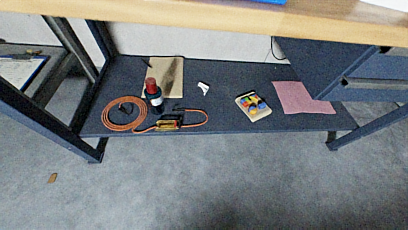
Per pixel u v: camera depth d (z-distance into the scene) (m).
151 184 0.868
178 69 1.063
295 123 0.943
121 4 0.232
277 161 1.055
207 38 1.102
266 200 0.902
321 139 1.215
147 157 0.951
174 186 0.878
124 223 0.753
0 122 0.952
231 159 1.018
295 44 0.687
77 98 1.128
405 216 0.958
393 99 0.622
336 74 0.499
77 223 0.730
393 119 0.811
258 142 1.121
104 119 0.776
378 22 0.310
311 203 0.926
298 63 0.669
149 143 1.005
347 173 1.075
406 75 0.500
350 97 0.578
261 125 0.898
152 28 1.007
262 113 0.927
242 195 0.900
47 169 0.841
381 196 1.012
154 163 0.936
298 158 1.090
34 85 0.799
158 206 0.812
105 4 0.230
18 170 0.820
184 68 1.099
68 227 0.717
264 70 1.217
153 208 0.804
